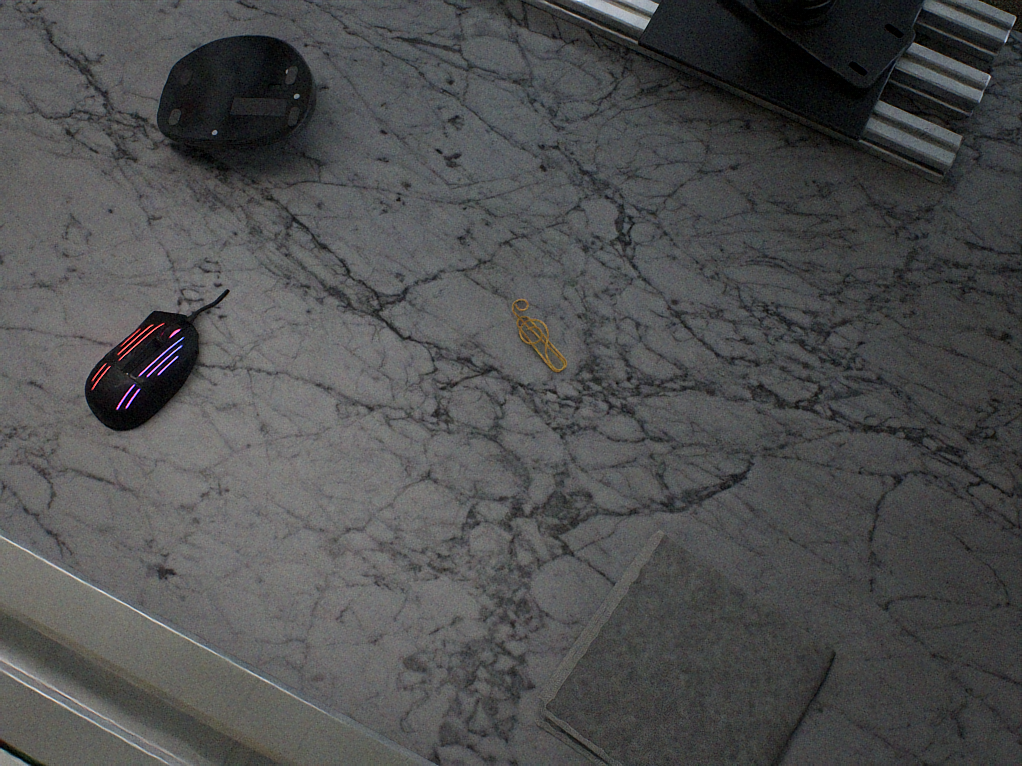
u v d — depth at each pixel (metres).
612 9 1.034
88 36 1.049
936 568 0.908
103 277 0.972
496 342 0.961
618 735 0.853
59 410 0.934
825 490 0.927
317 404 0.940
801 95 1.002
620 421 0.941
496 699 0.868
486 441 0.933
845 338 0.969
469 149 1.020
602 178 1.013
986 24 1.038
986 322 0.977
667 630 0.879
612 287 0.980
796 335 0.969
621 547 0.908
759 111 1.039
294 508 0.912
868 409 0.950
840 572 0.905
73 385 0.941
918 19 1.060
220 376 0.946
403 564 0.900
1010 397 0.956
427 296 0.973
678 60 1.014
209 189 1.001
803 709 0.864
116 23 1.054
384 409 0.940
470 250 0.988
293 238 0.988
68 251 0.979
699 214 1.004
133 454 0.923
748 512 0.919
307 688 0.868
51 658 0.294
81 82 1.033
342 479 0.921
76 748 0.278
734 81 1.005
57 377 0.943
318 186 1.005
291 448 0.928
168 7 1.061
